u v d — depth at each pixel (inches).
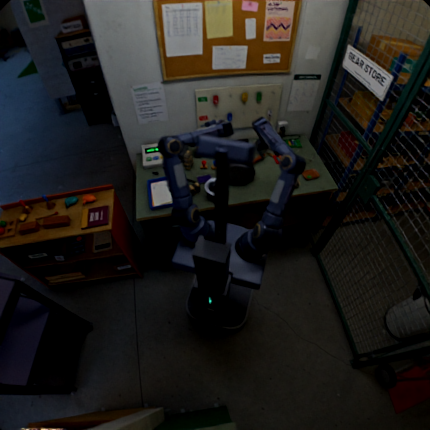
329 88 64.87
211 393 67.34
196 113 67.40
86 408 63.26
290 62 58.52
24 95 176.57
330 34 53.63
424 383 64.57
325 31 52.91
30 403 62.39
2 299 41.97
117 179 116.49
